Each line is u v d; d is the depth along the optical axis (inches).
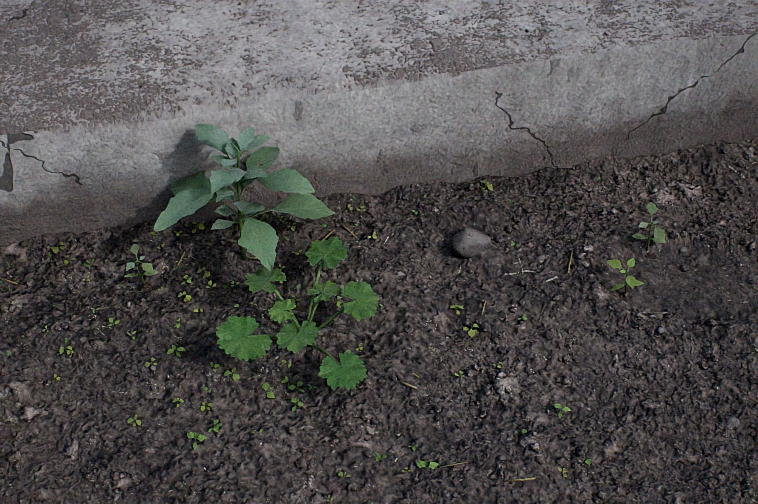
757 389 41.73
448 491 39.79
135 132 43.88
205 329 44.07
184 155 44.84
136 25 46.00
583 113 46.42
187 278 45.30
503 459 40.16
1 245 46.79
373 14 46.02
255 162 44.15
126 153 44.41
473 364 42.64
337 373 40.73
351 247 45.82
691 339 43.03
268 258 42.35
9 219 45.86
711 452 40.62
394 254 45.69
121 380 43.00
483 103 45.27
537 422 41.38
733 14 45.43
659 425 41.09
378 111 44.88
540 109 45.97
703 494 39.52
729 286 44.66
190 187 44.69
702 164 47.99
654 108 46.94
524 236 46.34
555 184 47.70
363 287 42.17
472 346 43.44
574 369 42.51
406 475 40.33
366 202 47.34
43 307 44.71
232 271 45.66
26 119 43.34
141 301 44.66
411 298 44.23
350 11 46.16
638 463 40.46
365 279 45.09
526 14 45.75
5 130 43.09
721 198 46.99
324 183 47.00
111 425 41.74
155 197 46.06
